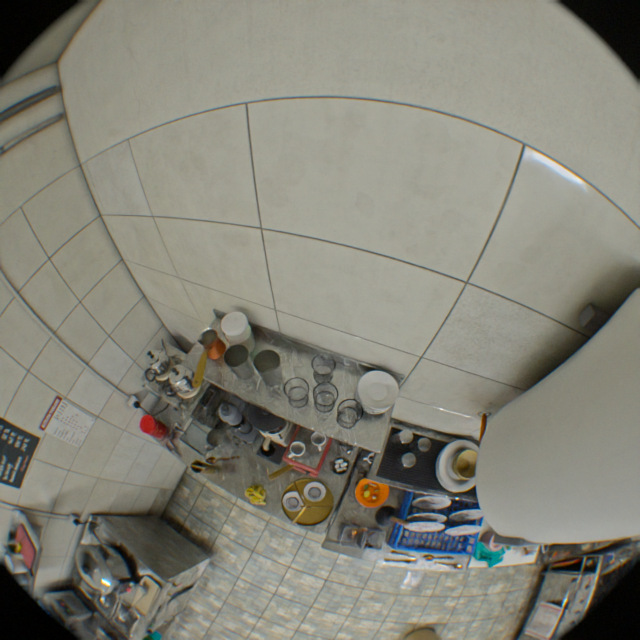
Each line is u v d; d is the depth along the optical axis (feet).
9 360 1.145
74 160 1.379
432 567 2.307
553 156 0.489
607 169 0.333
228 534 4.547
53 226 1.495
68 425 2.096
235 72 0.697
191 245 1.885
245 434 3.825
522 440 0.895
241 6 0.368
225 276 2.031
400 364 1.990
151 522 3.656
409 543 2.689
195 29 0.463
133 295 3.177
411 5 0.272
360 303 1.644
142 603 1.252
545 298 0.961
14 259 1.072
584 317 0.819
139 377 3.663
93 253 2.235
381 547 2.483
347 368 2.282
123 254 2.644
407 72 0.539
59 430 1.908
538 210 0.696
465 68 0.424
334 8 0.364
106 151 1.277
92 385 2.612
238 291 2.126
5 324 1.075
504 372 1.522
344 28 0.444
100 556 1.392
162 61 0.620
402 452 2.717
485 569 3.226
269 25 0.468
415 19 0.325
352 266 1.434
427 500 2.961
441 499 2.810
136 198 1.658
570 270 0.768
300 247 1.477
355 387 2.156
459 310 1.330
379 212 1.103
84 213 1.875
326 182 1.083
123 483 3.252
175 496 5.051
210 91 0.799
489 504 0.956
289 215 1.320
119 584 1.218
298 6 0.372
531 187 0.647
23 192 0.901
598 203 0.465
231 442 3.808
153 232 1.960
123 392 3.302
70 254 1.877
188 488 5.298
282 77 0.696
